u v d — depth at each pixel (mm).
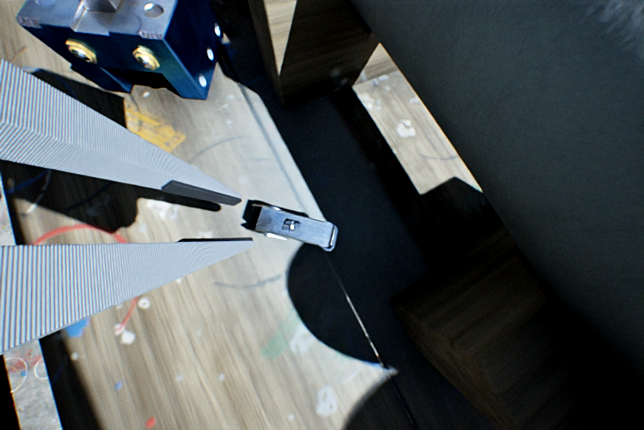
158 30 112
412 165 170
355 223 152
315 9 104
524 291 82
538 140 50
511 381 63
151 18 114
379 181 163
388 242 151
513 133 54
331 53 136
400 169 168
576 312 63
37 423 658
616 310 51
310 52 128
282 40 112
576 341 68
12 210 132
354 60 153
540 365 65
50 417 665
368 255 148
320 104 172
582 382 65
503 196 69
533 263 74
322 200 153
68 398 113
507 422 63
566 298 65
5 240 770
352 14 117
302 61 131
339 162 162
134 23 112
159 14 121
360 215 154
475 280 108
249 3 113
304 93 160
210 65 162
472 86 59
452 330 82
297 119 167
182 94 157
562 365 65
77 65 133
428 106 86
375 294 142
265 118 166
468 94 61
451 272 132
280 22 102
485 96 57
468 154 75
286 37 111
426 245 155
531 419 61
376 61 165
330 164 160
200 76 154
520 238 73
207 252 55
